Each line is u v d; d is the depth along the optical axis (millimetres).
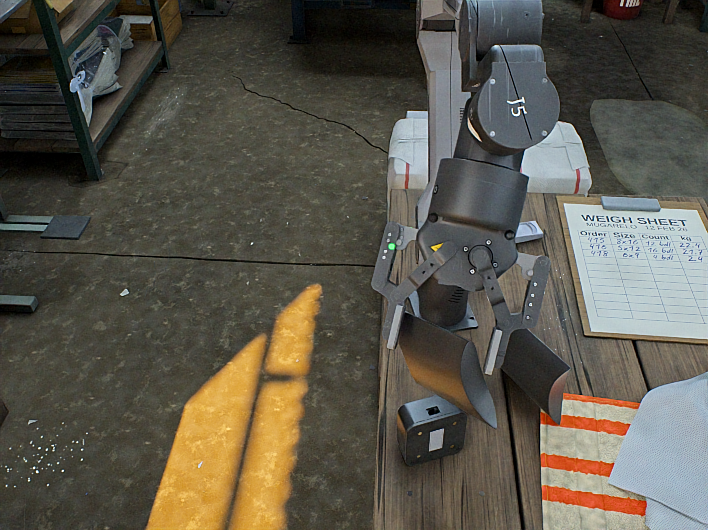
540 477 742
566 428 784
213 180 2596
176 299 2099
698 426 754
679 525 688
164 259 2245
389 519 708
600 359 868
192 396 1813
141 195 2527
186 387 1837
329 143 2789
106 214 2440
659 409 787
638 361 878
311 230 2351
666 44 3481
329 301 2082
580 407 806
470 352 541
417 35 819
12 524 1544
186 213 2437
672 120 2888
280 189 2543
